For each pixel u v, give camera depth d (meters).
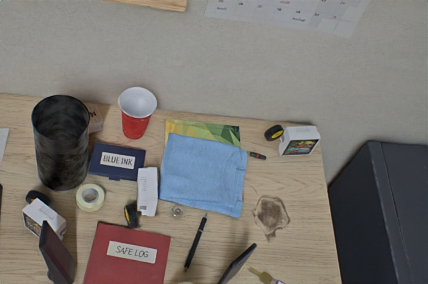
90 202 1.112
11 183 1.114
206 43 1.115
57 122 1.082
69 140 0.971
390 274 1.211
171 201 1.161
